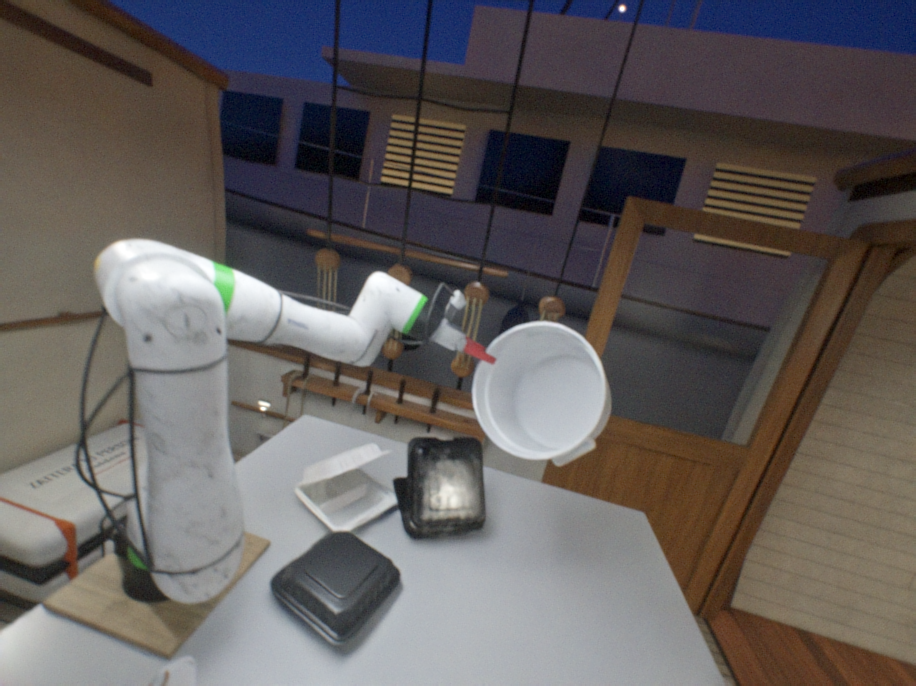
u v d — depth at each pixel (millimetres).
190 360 459
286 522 954
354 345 853
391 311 867
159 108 1857
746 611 2103
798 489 2015
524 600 874
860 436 1913
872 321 1765
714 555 1879
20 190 1432
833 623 2038
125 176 1780
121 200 1788
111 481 1599
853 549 2002
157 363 445
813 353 1609
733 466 1764
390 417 2275
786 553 2060
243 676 628
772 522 2056
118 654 623
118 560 757
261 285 698
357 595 726
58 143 1509
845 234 1632
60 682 575
